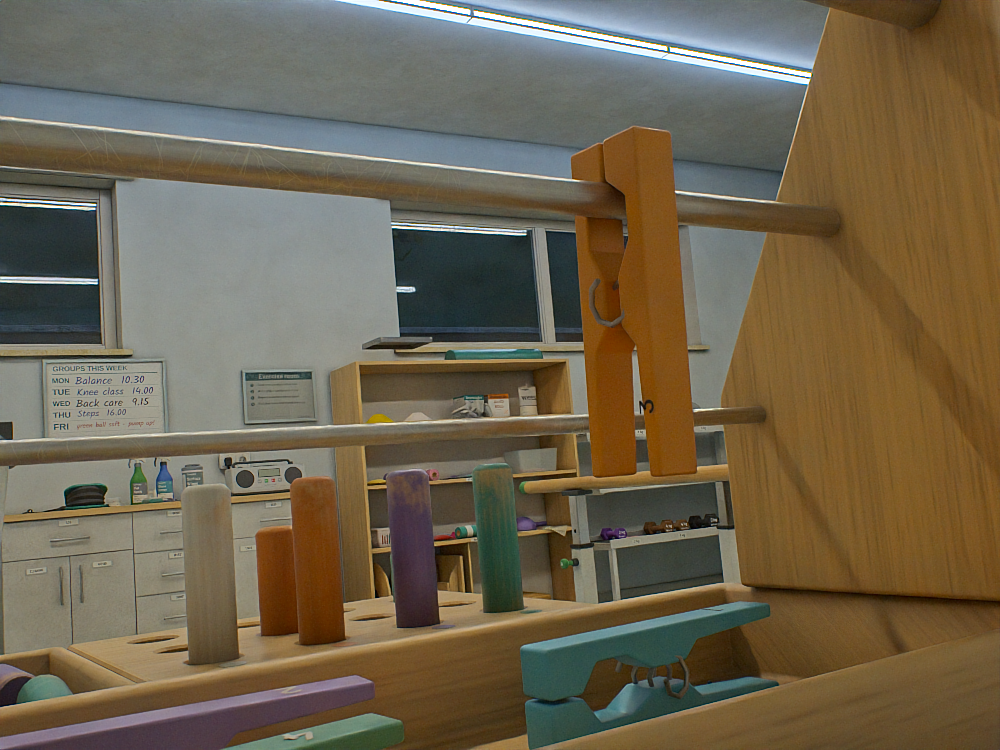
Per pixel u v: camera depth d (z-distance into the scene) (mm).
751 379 356
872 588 313
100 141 202
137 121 5393
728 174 7548
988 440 280
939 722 213
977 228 282
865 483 315
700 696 306
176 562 4663
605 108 6157
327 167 229
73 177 5197
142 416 5169
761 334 352
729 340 7301
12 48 4722
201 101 5524
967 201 284
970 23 283
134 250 5284
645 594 6576
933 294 294
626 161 267
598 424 280
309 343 5691
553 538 6190
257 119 5736
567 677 278
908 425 302
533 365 6091
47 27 4551
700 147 7068
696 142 6951
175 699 266
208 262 5471
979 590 282
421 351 5998
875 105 310
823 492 329
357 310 5869
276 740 198
